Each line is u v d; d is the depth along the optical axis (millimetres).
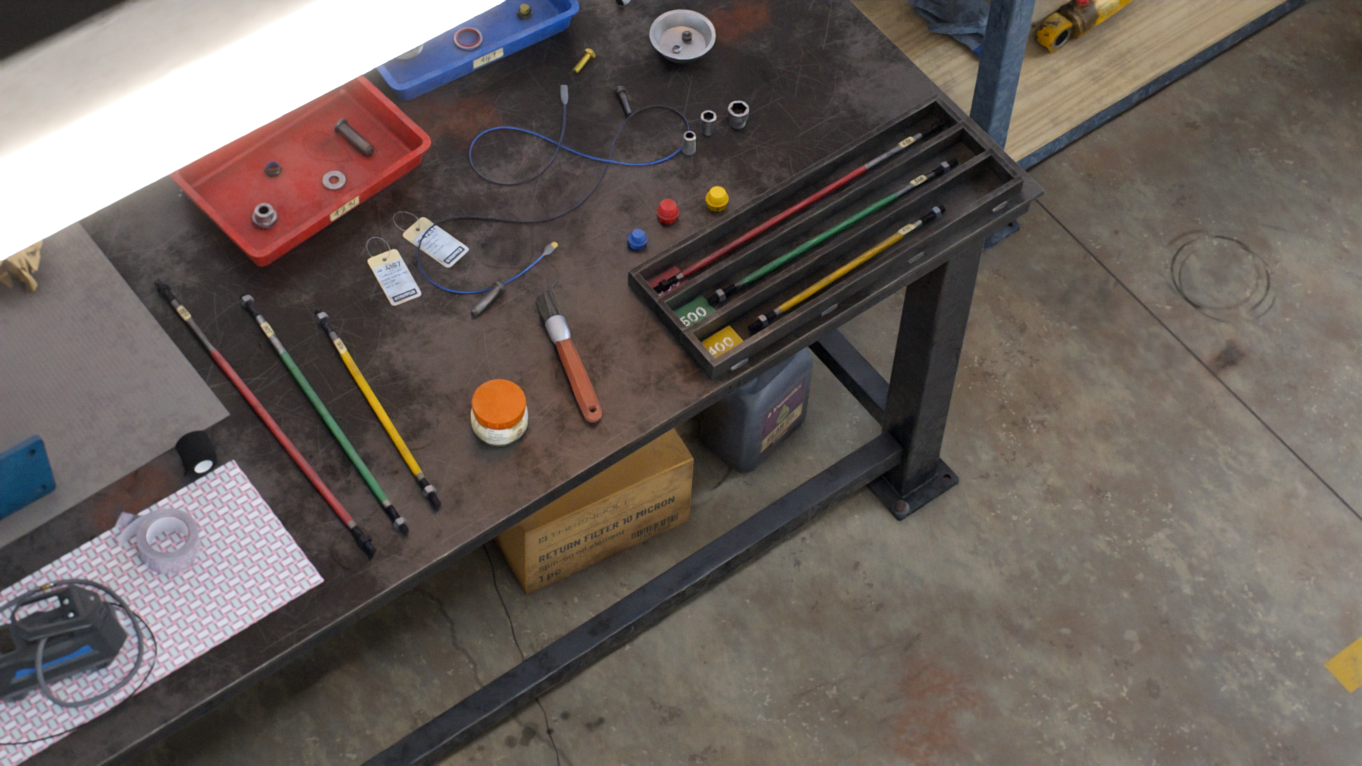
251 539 3851
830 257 4197
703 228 4194
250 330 4079
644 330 4113
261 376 4029
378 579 3825
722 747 4671
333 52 923
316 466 3936
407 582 3866
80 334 4056
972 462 5056
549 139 4331
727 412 4894
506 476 3941
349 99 4363
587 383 4020
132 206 4214
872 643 4810
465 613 4809
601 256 4196
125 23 844
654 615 4669
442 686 4718
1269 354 5242
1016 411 5132
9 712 3667
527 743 4658
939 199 4297
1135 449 5091
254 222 4189
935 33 5473
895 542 4941
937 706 4739
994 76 4999
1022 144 5303
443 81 4383
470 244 4199
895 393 4796
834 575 4892
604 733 4677
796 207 4255
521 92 4394
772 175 4312
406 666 4739
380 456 3952
